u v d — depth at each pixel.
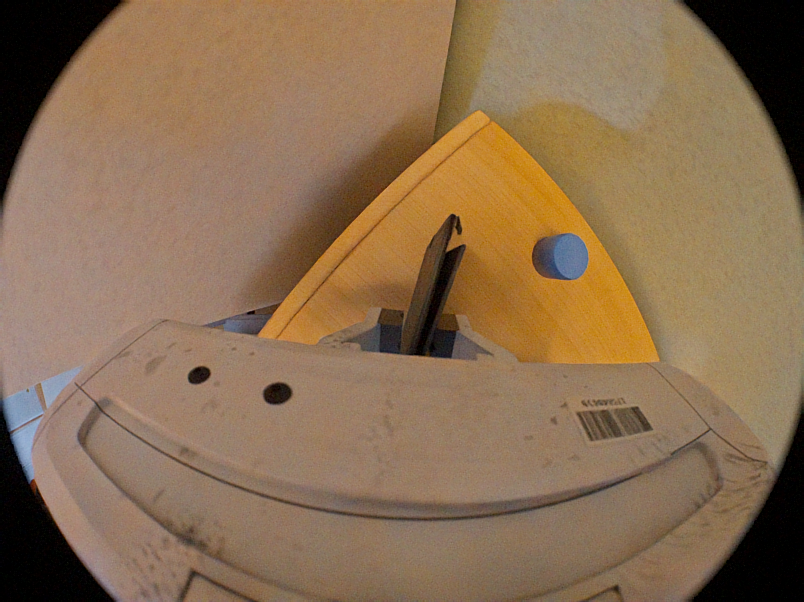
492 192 0.179
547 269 0.165
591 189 0.164
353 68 0.096
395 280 0.191
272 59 0.060
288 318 0.199
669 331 0.174
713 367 0.118
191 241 0.106
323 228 0.259
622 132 0.095
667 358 0.199
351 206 0.272
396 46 0.097
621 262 0.193
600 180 0.147
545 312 0.191
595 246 0.181
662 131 0.068
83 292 0.050
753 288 0.051
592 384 0.051
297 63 0.070
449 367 0.057
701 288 0.106
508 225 0.182
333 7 0.052
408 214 0.184
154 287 0.099
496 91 0.155
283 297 0.324
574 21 0.053
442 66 0.143
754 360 0.059
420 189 0.181
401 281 0.191
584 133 0.124
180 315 0.139
